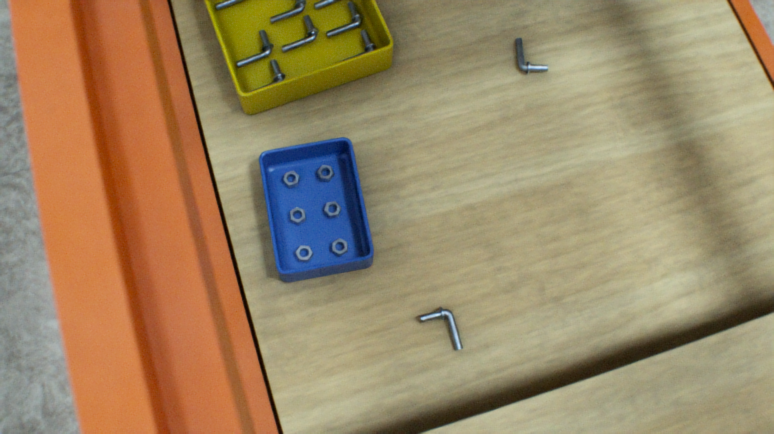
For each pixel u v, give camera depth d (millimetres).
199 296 246
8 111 960
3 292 887
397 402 663
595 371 671
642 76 761
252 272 698
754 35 778
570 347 678
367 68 742
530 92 754
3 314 879
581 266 701
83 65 256
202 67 761
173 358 240
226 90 753
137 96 268
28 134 243
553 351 677
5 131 951
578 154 735
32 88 248
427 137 739
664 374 562
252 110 734
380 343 679
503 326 684
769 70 765
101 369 220
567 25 779
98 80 270
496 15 781
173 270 249
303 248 694
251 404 661
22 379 856
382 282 695
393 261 701
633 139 740
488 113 747
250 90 750
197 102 749
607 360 674
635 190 724
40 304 883
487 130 742
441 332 682
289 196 717
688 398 557
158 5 783
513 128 742
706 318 686
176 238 252
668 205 719
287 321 684
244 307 692
